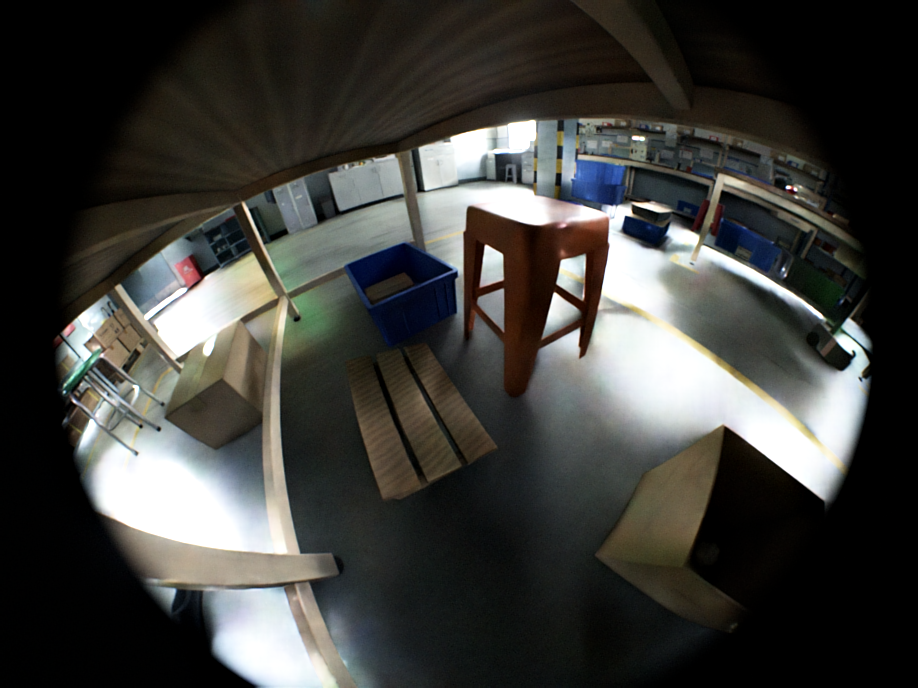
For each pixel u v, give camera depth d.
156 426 0.451
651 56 0.067
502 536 0.347
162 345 0.553
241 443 0.501
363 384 0.531
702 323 0.721
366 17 0.072
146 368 0.828
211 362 0.479
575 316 0.846
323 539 0.332
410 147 0.786
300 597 0.151
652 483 0.306
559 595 0.233
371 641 0.170
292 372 0.745
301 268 1.660
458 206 2.669
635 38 0.055
